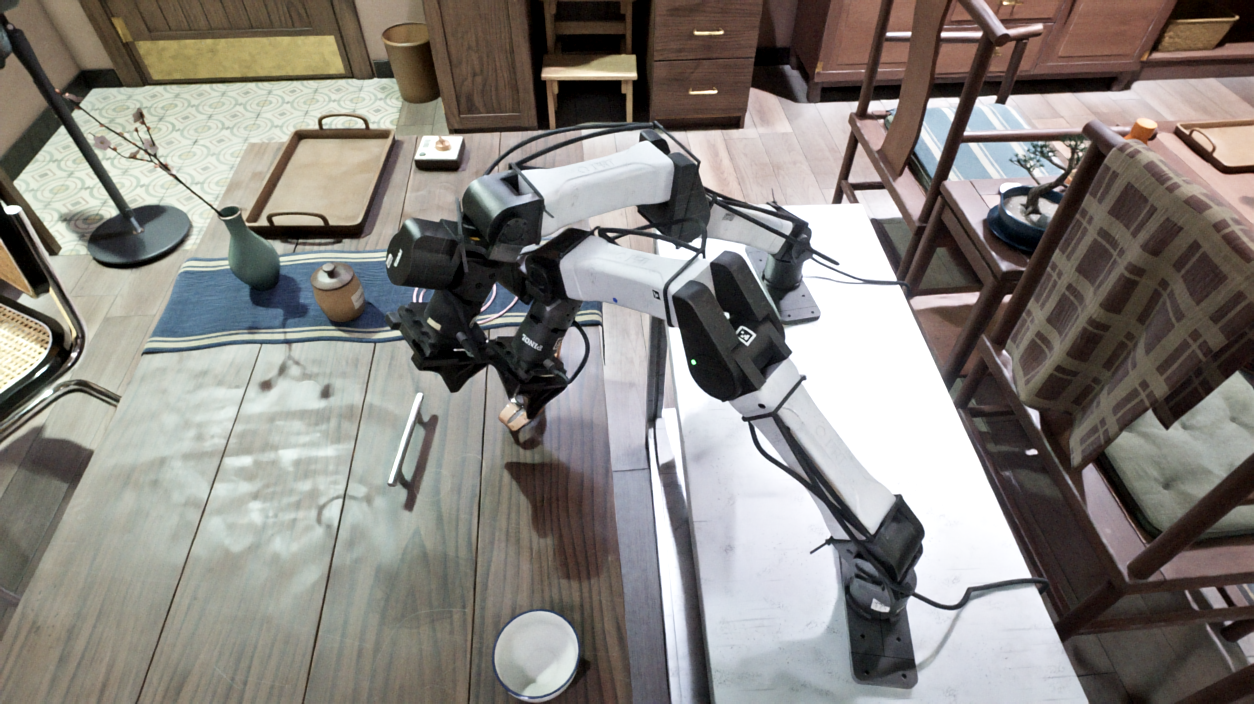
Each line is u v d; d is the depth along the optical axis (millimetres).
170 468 963
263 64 3146
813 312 1141
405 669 790
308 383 1066
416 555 882
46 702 763
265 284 1182
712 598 828
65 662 791
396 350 1113
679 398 1029
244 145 2850
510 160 1476
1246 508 1271
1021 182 1724
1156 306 1106
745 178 2735
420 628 821
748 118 3038
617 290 760
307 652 801
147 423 1013
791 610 820
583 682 783
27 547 1676
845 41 2910
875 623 801
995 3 2844
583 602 844
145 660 794
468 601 843
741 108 2887
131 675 783
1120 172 1143
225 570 866
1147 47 3056
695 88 2802
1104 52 3058
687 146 2884
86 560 872
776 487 930
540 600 845
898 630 796
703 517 899
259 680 781
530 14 2934
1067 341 1260
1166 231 1052
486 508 927
